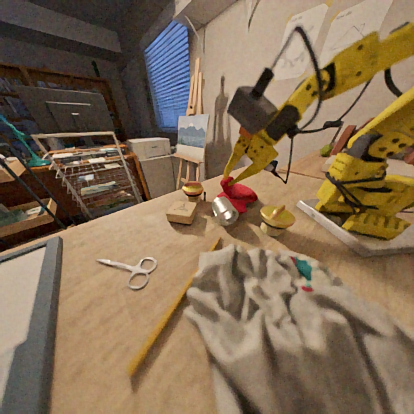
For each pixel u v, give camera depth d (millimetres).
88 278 156
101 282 152
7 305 126
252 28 920
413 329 115
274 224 187
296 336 80
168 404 86
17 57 2089
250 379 69
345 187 183
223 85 1236
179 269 165
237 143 198
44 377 89
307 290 125
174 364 100
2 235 807
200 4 950
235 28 993
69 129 1082
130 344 109
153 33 1627
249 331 87
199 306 120
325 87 134
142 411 84
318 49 743
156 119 2470
